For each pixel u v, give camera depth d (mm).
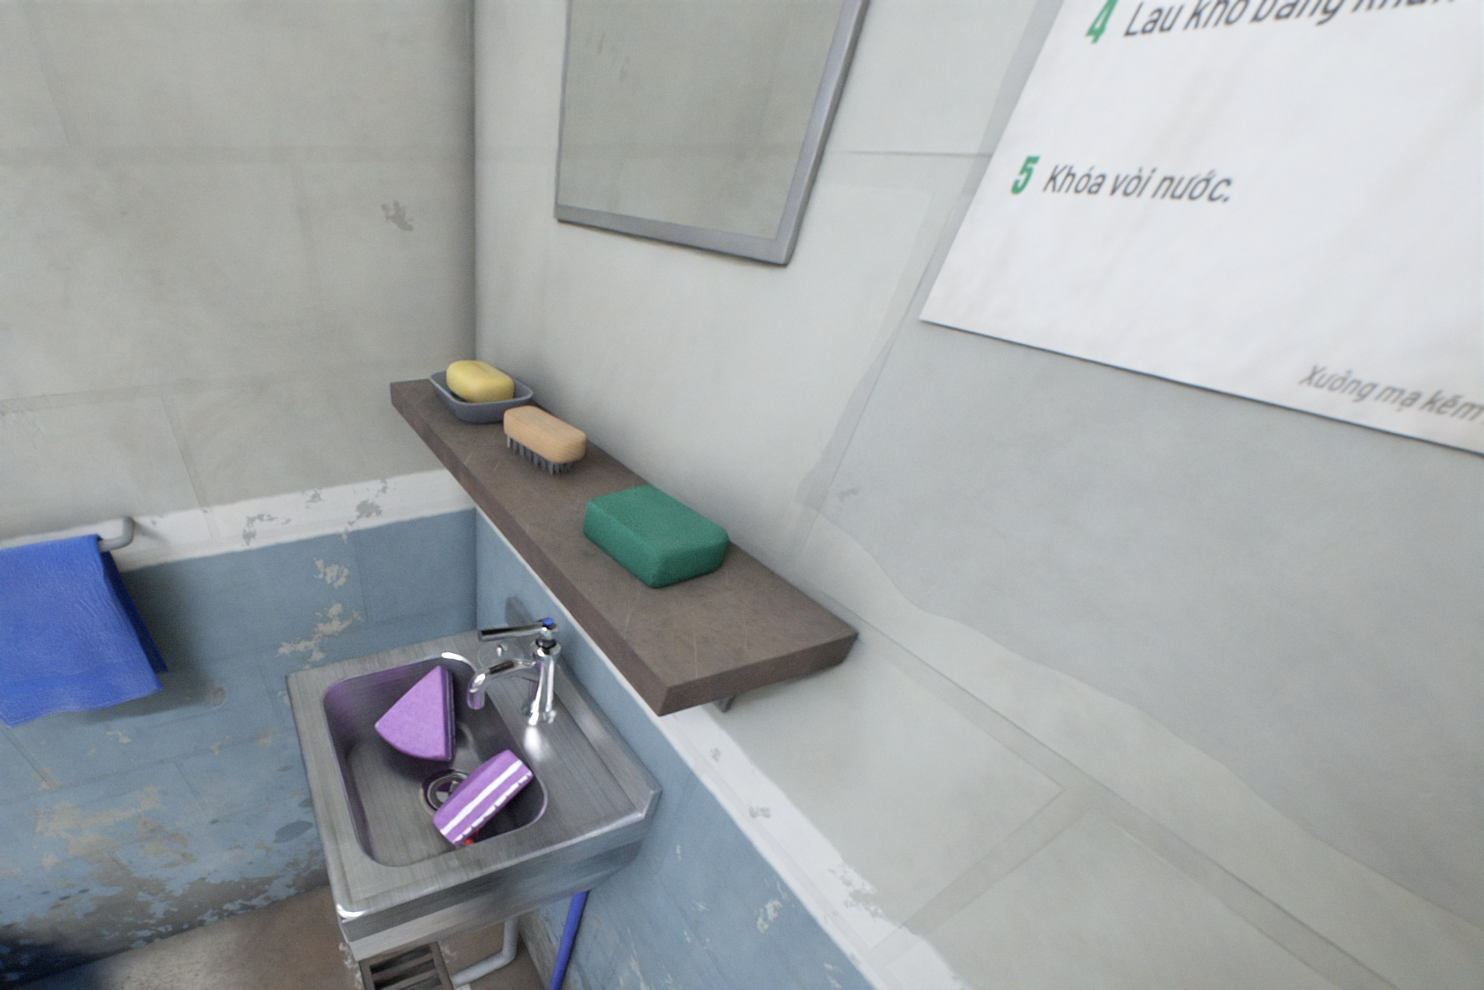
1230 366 194
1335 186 168
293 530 857
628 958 825
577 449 487
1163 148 195
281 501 823
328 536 883
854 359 311
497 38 544
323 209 630
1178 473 212
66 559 703
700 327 405
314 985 1355
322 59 557
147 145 554
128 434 704
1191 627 219
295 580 912
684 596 375
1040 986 305
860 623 348
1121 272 211
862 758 371
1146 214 202
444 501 913
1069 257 223
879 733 355
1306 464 186
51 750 960
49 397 653
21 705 805
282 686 1043
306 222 632
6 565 685
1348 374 174
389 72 578
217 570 857
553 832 631
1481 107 147
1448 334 158
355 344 726
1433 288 158
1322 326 176
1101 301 218
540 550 421
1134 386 217
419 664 846
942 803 329
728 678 329
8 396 640
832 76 280
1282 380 185
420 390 683
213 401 712
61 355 633
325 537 882
